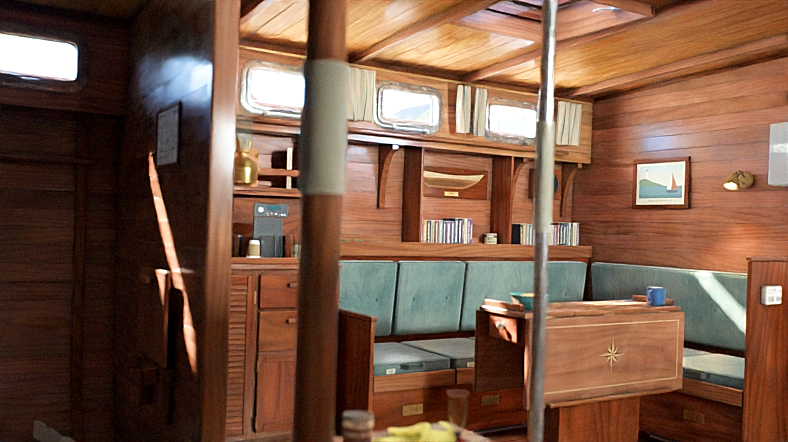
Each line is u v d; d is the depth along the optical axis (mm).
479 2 3008
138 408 3032
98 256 3503
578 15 3509
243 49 3694
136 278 3137
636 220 4644
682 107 4378
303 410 1634
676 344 3461
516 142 4636
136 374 3084
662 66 4110
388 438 2007
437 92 4312
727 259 4096
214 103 2274
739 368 3597
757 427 3327
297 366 1650
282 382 3440
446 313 4285
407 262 4105
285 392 3449
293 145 4021
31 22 3190
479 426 3701
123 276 3367
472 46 3772
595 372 3180
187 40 2564
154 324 2645
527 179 4914
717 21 3348
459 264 4290
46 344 3365
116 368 3442
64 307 3418
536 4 3600
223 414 2304
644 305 3498
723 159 4135
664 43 3695
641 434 3854
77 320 3424
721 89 4159
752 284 3291
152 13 3029
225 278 2301
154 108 2951
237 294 3314
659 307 3435
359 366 3417
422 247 4224
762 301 3314
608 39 3635
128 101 3387
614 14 3317
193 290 2413
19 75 3149
